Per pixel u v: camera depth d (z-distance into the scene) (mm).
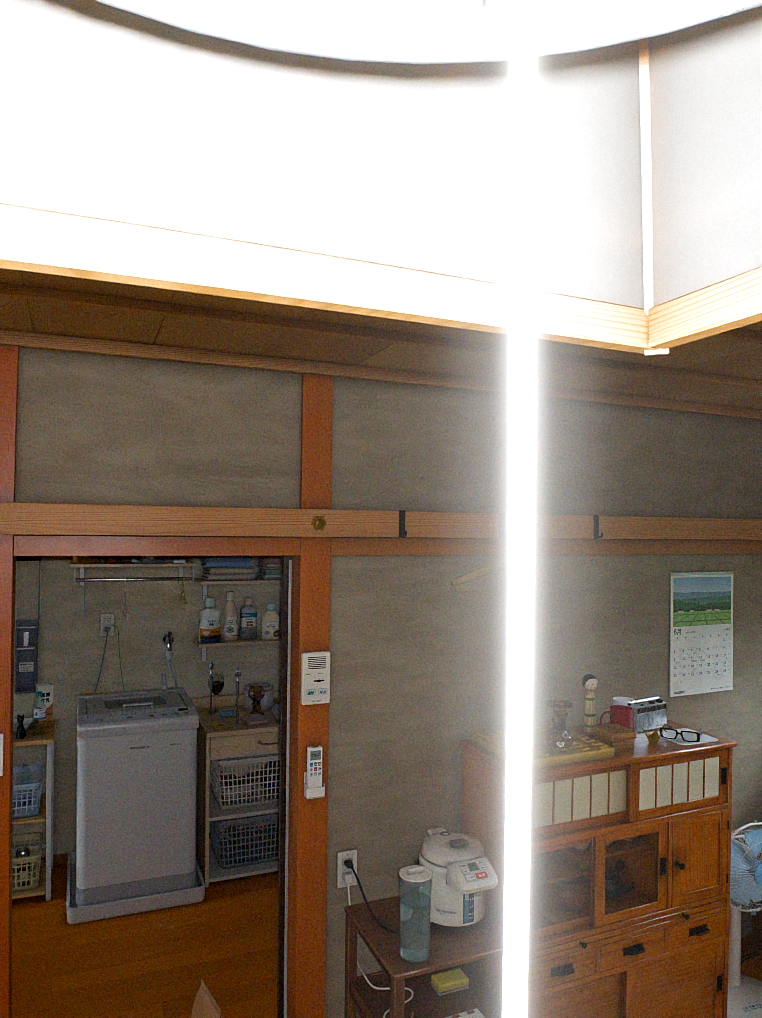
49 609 3829
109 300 1698
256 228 311
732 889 2703
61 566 3855
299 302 326
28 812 3515
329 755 2387
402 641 2497
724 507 3104
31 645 3760
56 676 3837
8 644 2007
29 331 2017
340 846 2397
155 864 3415
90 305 1690
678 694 2974
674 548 2972
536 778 2244
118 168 286
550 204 360
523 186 58
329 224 322
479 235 350
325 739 2367
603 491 2847
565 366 2385
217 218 304
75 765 3865
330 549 2384
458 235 346
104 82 276
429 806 2528
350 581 2426
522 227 58
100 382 2127
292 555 2335
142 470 2170
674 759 2443
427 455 2546
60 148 276
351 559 2428
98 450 2122
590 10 216
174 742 3460
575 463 2796
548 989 2226
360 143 318
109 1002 2715
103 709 3490
